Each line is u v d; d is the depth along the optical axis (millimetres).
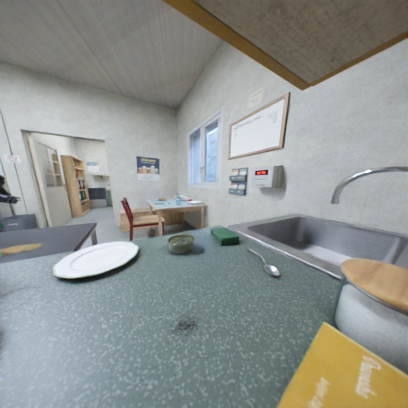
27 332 184
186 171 2631
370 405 90
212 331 188
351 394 94
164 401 127
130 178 2650
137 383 139
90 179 4668
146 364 153
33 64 1752
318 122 802
